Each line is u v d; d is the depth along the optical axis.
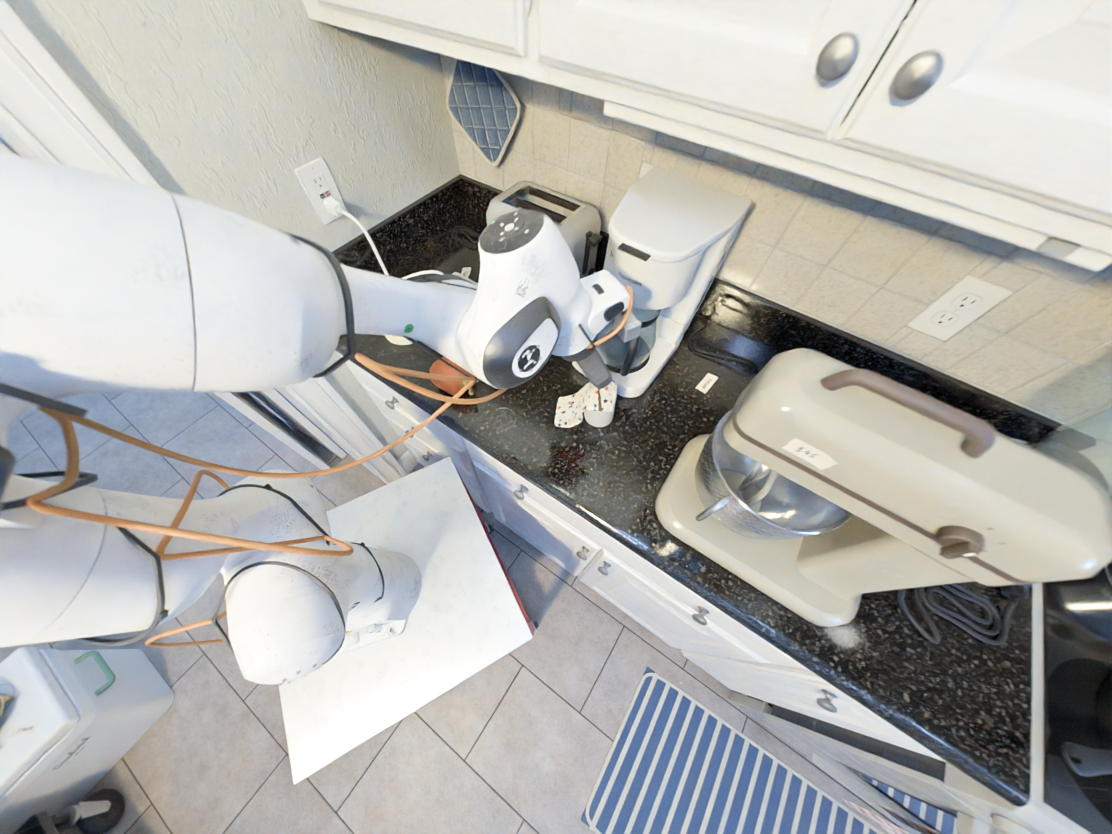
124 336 0.156
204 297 0.170
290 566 0.372
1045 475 0.323
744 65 0.337
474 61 0.499
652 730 1.194
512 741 1.178
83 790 1.064
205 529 0.306
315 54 0.635
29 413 1.769
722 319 0.870
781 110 0.345
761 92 0.344
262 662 0.335
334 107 0.701
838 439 0.353
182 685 1.232
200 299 0.169
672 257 0.498
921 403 0.325
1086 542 0.295
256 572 0.367
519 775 1.136
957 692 0.515
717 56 0.344
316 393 1.000
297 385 0.942
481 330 0.350
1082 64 0.242
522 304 0.351
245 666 0.339
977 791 0.511
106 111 0.482
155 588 0.263
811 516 0.524
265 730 1.178
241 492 0.387
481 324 0.350
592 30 0.384
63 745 0.929
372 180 0.838
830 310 0.731
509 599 0.708
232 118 0.590
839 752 0.786
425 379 0.784
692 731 1.194
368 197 0.851
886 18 0.273
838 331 0.742
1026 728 0.495
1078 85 0.249
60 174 0.144
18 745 0.873
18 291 0.131
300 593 0.369
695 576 0.591
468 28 0.454
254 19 0.551
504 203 0.797
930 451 0.333
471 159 0.976
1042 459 0.331
